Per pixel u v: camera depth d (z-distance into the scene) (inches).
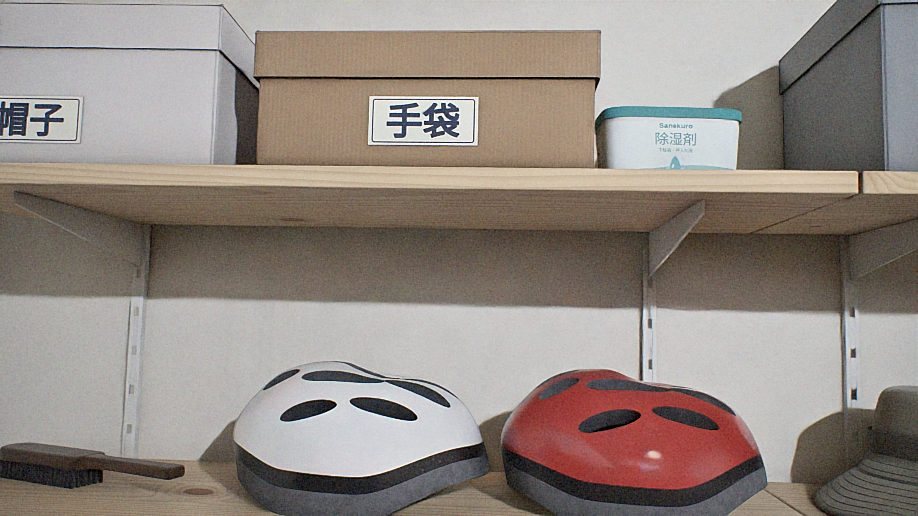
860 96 27.49
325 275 37.60
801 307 35.95
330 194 27.35
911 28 25.75
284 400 28.51
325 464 26.76
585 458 26.63
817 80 31.73
